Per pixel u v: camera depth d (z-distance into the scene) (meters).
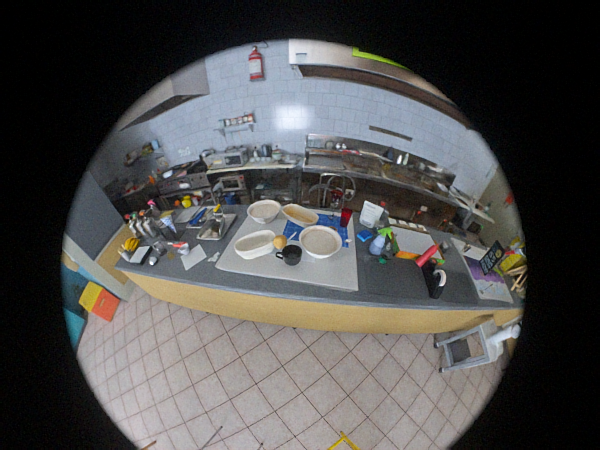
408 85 0.853
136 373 1.105
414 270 0.854
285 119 1.752
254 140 2.064
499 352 0.557
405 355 1.298
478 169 1.375
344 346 1.411
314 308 0.917
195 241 1.025
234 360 1.338
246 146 2.154
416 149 1.678
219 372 1.259
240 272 0.851
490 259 0.650
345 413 1.043
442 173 1.675
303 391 1.184
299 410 1.082
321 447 0.866
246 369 1.293
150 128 1.575
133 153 1.864
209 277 0.840
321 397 1.145
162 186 2.152
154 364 1.214
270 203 1.118
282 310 1.013
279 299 0.874
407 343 1.368
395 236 0.883
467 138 1.091
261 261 0.878
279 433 0.955
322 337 1.472
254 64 0.925
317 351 1.394
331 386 1.199
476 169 1.400
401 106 1.214
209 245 0.993
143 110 0.848
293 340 1.461
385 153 1.905
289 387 1.205
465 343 0.985
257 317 1.233
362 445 0.837
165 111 1.341
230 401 1.107
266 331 1.513
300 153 2.209
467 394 0.866
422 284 0.792
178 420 0.915
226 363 1.315
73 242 0.719
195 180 2.112
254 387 1.198
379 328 1.131
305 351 1.397
